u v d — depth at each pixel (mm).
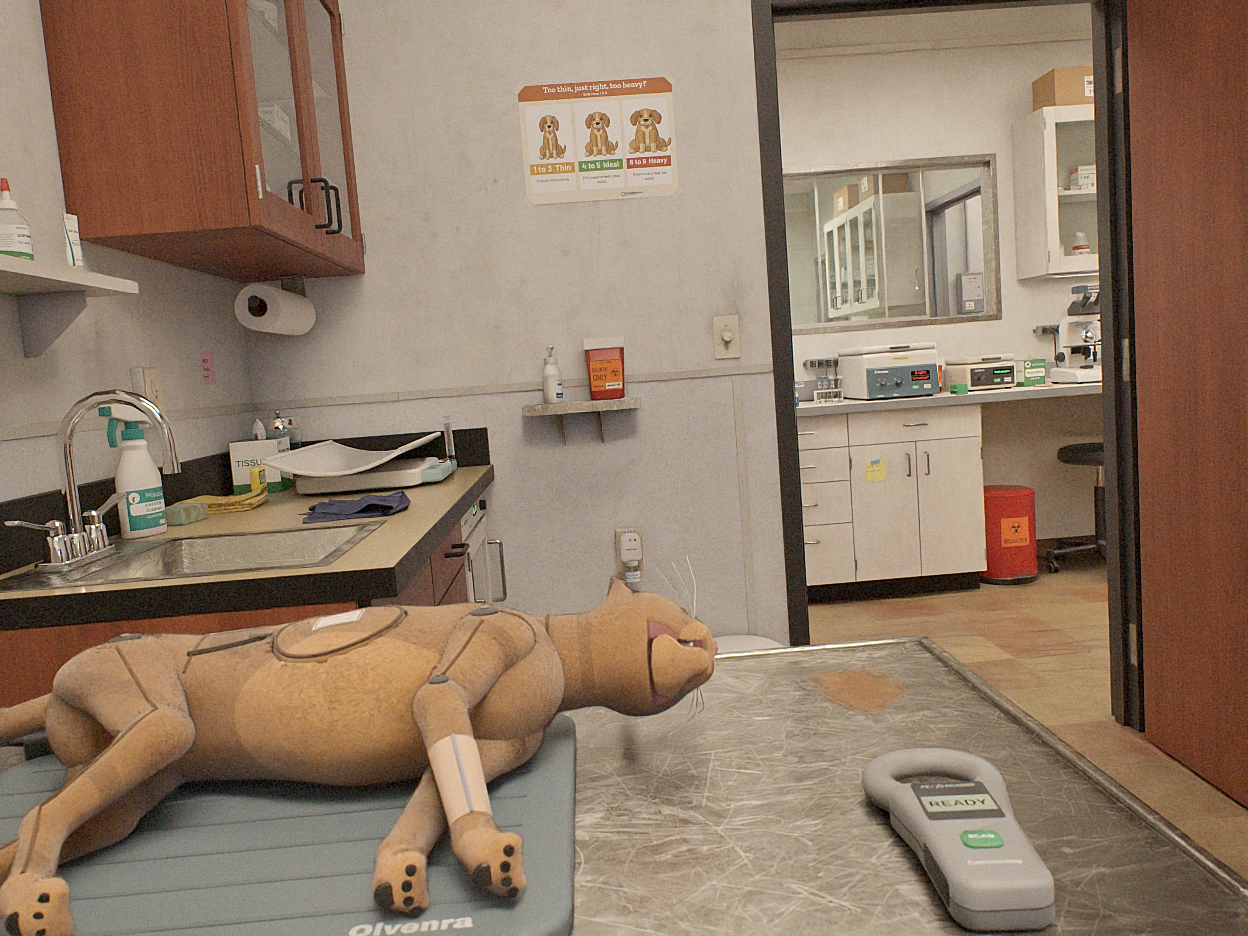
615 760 704
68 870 567
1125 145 2553
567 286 2537
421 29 2462
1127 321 2601
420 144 2488
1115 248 2627
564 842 556
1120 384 2659
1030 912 460
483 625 640
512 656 635
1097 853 528
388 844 509
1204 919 462
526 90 2485
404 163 2490
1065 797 595
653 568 2615
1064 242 4806
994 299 4842
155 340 1973
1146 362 2495
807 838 569
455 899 502
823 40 4680
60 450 1393
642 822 605
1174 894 485
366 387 2538
